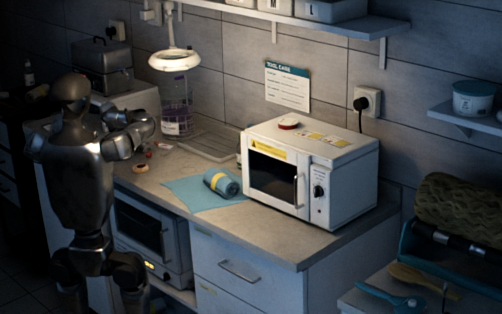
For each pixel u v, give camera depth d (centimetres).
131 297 222.9
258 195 217.8
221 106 268.6
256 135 212.6
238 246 207.3
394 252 231.2
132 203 246.7
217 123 270.8
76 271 214.4
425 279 184.1
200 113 277.9
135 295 223.3
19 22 358.5
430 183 191.1
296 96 241.1
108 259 215.2
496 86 194.4
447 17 197.6
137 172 237.6
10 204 391.7
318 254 196.3
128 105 277.5
